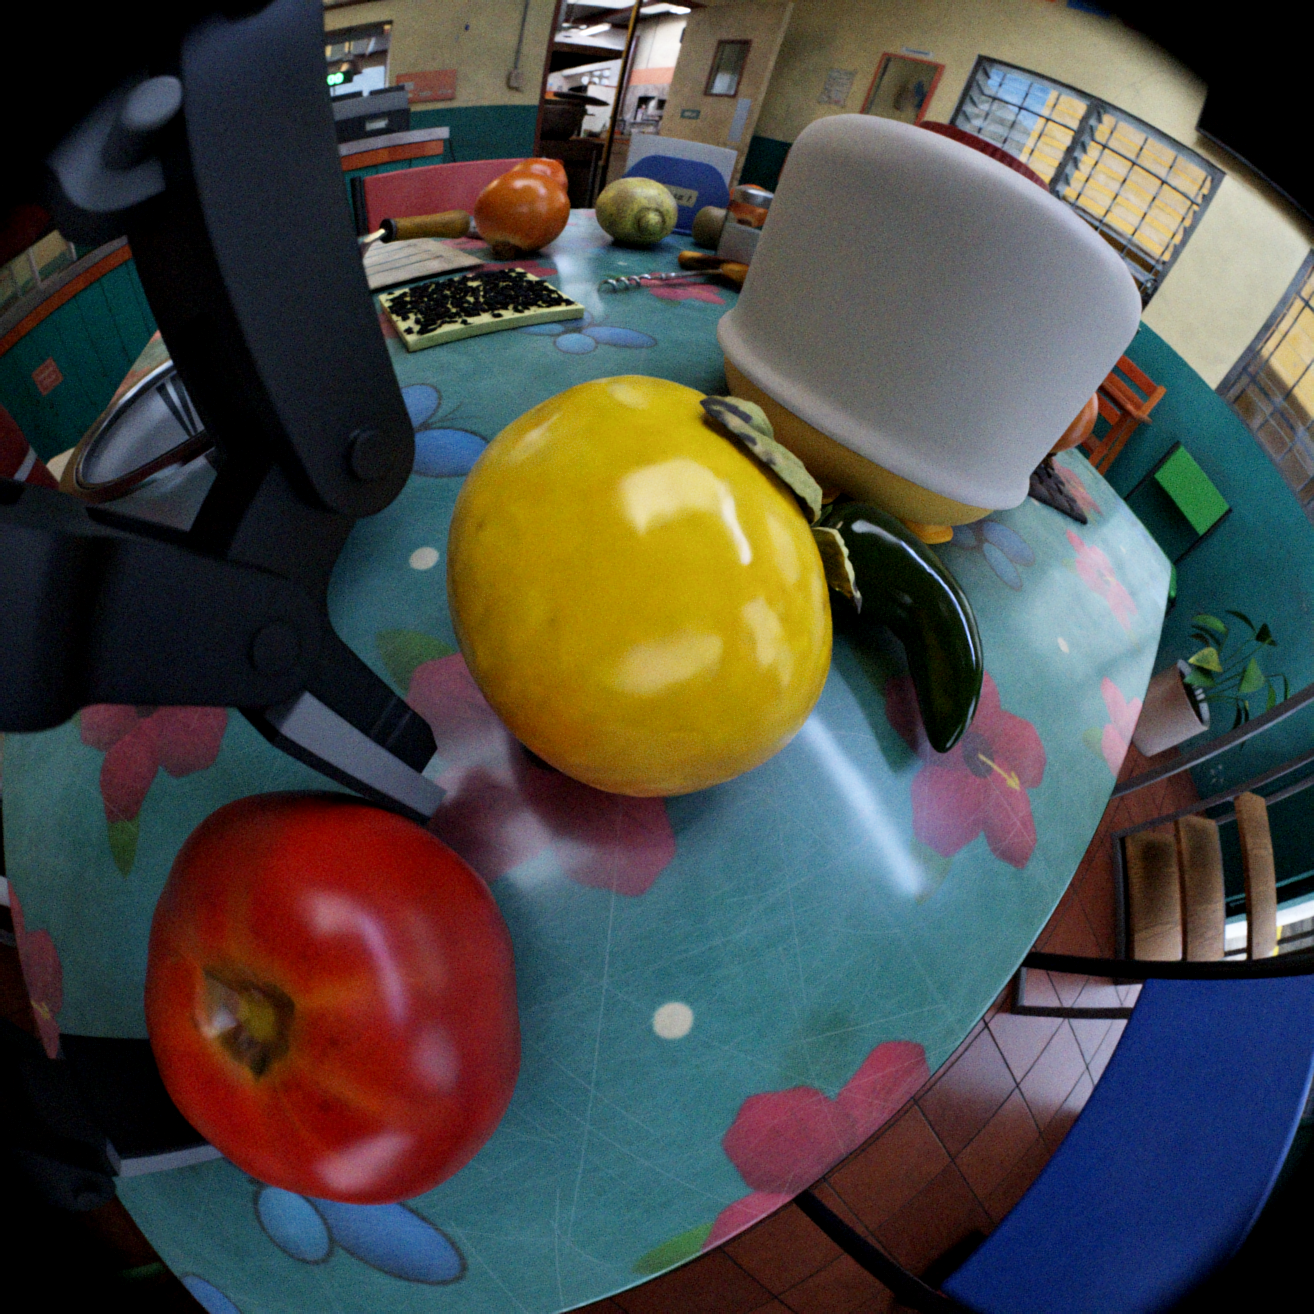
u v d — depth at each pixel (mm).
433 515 132
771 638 53
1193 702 1015
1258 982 102
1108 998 770
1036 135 906
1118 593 209
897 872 107
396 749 60
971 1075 669
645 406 53
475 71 869
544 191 221
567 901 92
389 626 112
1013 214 55
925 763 123
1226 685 1029
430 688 107
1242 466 700
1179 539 1079
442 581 121
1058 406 98
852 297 98
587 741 57
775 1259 440
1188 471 907
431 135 646
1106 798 132
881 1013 90
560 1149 66
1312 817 531
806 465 154
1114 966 249
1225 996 124
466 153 1352
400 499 132
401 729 60
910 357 102
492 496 54
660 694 52
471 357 179
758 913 98
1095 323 69
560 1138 67
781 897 100
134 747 79
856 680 131
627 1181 64
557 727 56
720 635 50
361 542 123
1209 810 1166
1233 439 691
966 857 112
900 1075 82
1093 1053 688
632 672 51
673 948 91
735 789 110
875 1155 575
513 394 168
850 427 127
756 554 50
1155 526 1161
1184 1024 141
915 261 80
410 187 408
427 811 65
